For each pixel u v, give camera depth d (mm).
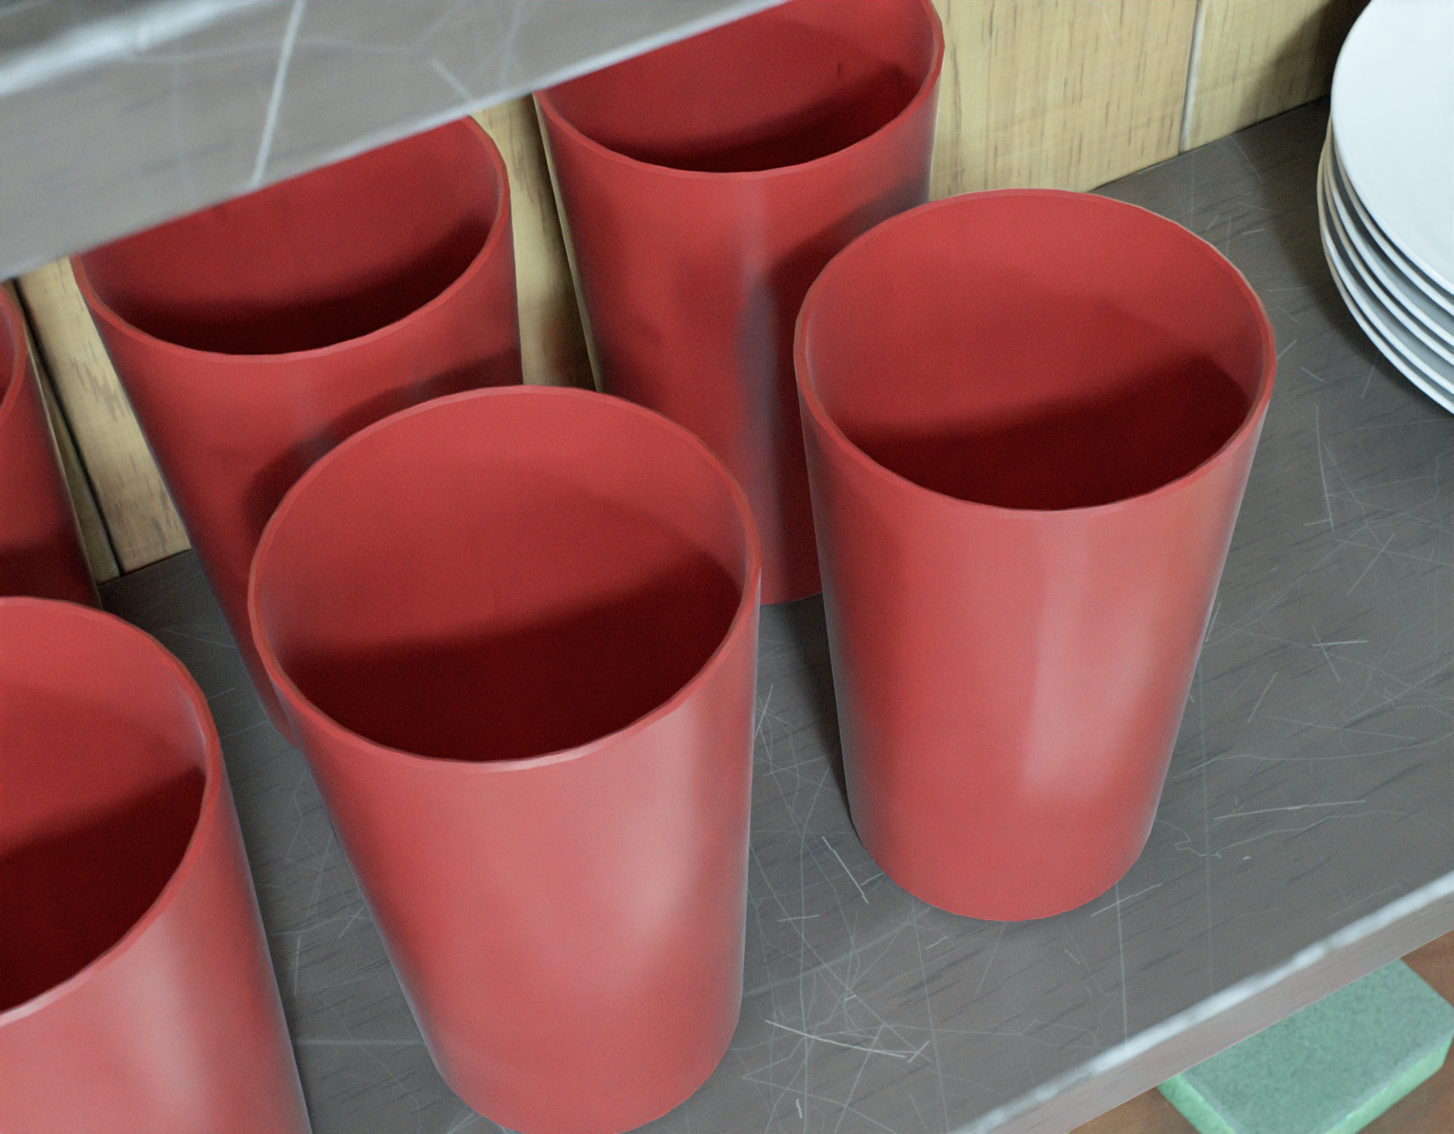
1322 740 486
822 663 505
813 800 482
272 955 464
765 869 471
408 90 212
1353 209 536
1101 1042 442
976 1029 445
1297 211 593
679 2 220
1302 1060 846
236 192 211
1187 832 472
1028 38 557
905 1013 448
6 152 197
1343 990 864
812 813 480
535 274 532
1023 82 566
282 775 493
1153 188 602
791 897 467
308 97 208
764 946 460
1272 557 519
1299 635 504
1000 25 549
